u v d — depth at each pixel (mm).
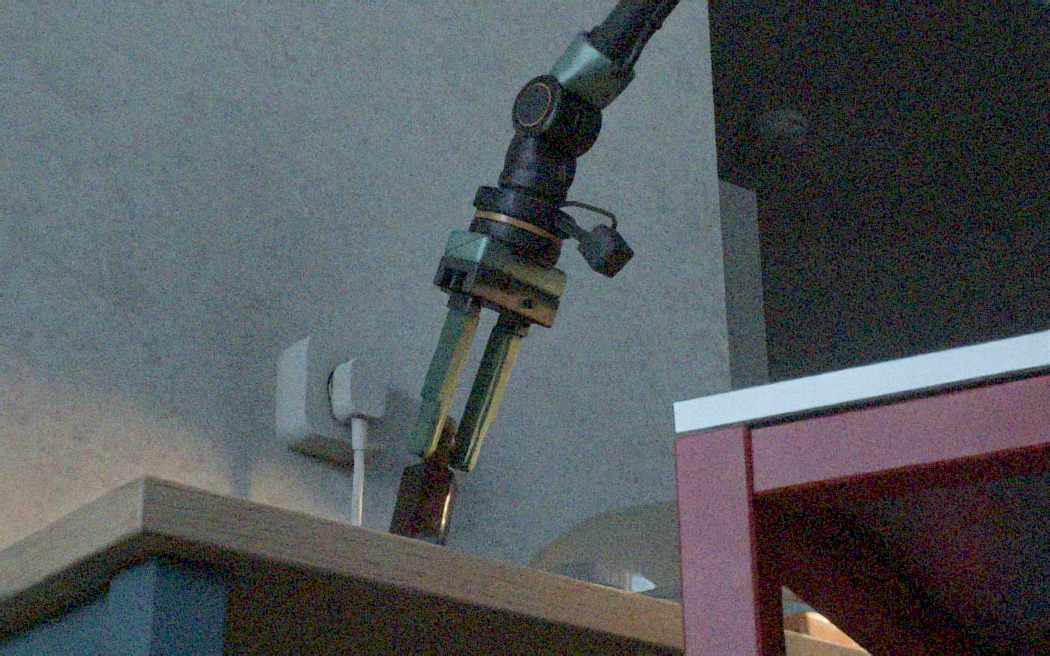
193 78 1552
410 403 1587
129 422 1411
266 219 1553
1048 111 3881
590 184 1814
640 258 1825
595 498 1687
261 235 1544
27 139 1433
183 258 1489
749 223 3154
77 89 1476
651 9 1323
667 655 1092
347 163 1628
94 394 1400
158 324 1455
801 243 4373
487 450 1625
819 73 3740
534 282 1347
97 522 922
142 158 1494
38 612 999
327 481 1508
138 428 1414
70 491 1363
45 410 1371
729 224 3126
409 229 1649
